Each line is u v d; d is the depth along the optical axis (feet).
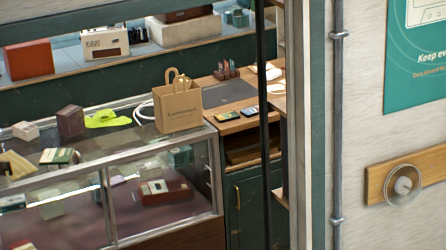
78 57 19.279
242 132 13.914
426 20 7.020
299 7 6.387
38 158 18.591
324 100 6.790
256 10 8.112
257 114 12.908
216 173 12.816
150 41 20.014
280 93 13.560
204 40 19.875
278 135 13.992
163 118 12.302
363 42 6.804
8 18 5.330
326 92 6.819
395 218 7.798
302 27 6.422
